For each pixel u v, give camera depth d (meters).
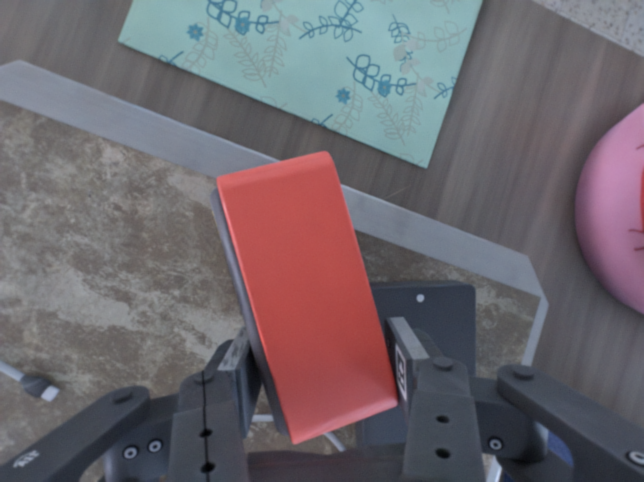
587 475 0.070
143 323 0.271
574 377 0.468
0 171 0.256
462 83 0.445
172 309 0.275
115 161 0.269
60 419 0.262
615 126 0.452
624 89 0.484
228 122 0.397
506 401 0.089
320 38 0.411
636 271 0.378
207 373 0.096
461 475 0.055
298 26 0.407
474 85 0.447
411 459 0.058
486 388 0.095
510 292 0.323
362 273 0.114
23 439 0.258
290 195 0.112
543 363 0.461
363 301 0.114
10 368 0.251
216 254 0.280
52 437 0.076
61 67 0.370
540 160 0.462
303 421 0.113
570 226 0.469
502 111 0.454
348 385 0.115
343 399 0.115
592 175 0.434
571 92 0.470
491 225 0.450
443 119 0.440
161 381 0.273
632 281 0.391
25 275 0.258
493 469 0.320
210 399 0.087
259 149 0.402
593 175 0.432
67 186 0.263
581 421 0.073
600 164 0.424
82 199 0.265
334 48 0.414
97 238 0.266
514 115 0.456
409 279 0.307
